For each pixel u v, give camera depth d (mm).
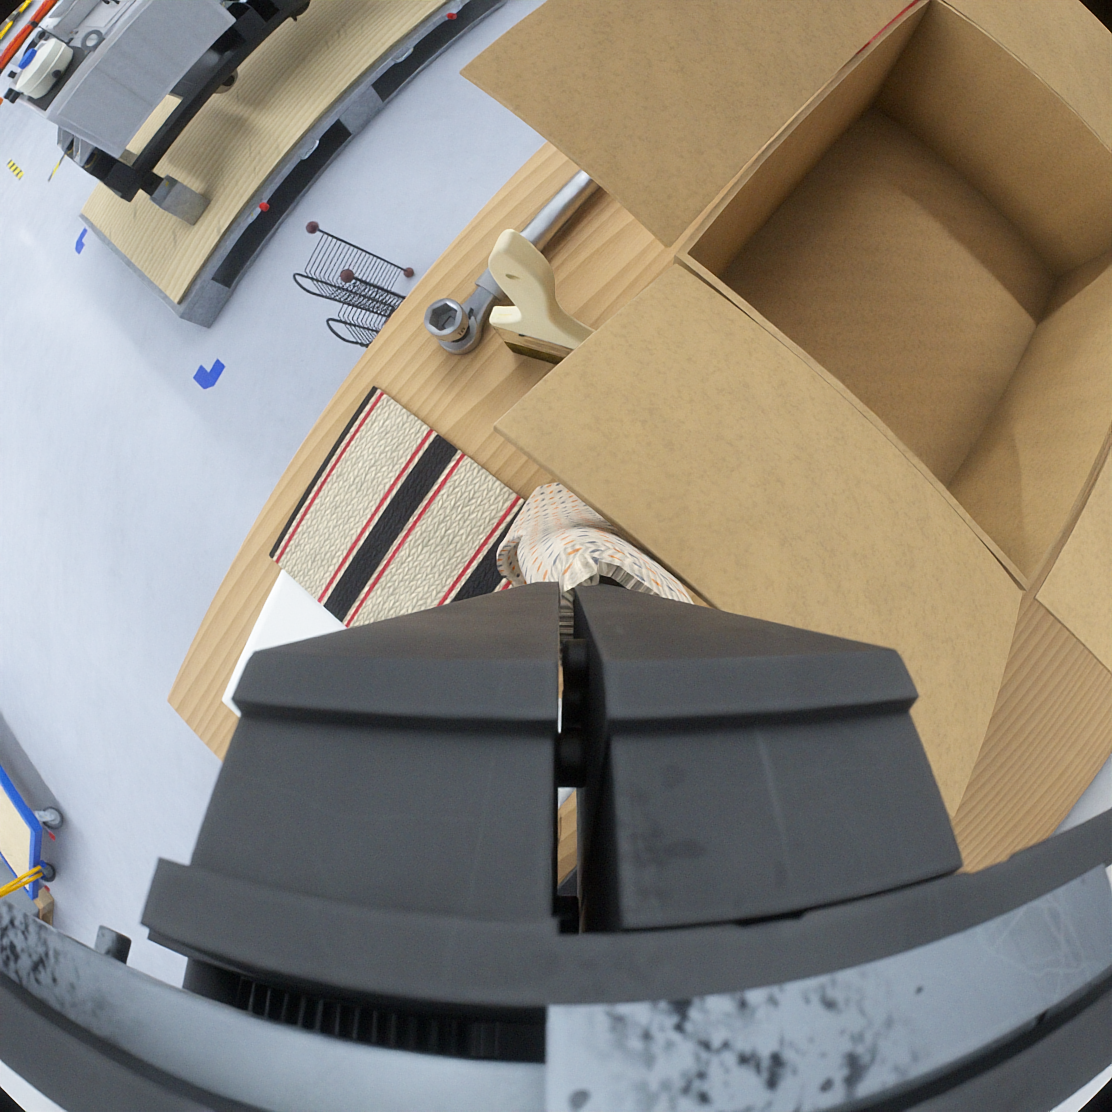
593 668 53
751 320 214
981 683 184
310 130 1144
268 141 1148
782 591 176
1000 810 364
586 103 177
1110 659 170
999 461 293
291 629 433
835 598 180
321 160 1274
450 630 55
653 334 199
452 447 397
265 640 438
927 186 322
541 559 165
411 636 51
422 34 1088
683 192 203
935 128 289
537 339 318
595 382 187
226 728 455
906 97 281
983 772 364
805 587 179
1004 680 356
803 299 352
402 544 409
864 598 183
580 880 73
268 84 1131
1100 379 209
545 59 165
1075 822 352
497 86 166
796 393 206
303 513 418
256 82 1135
